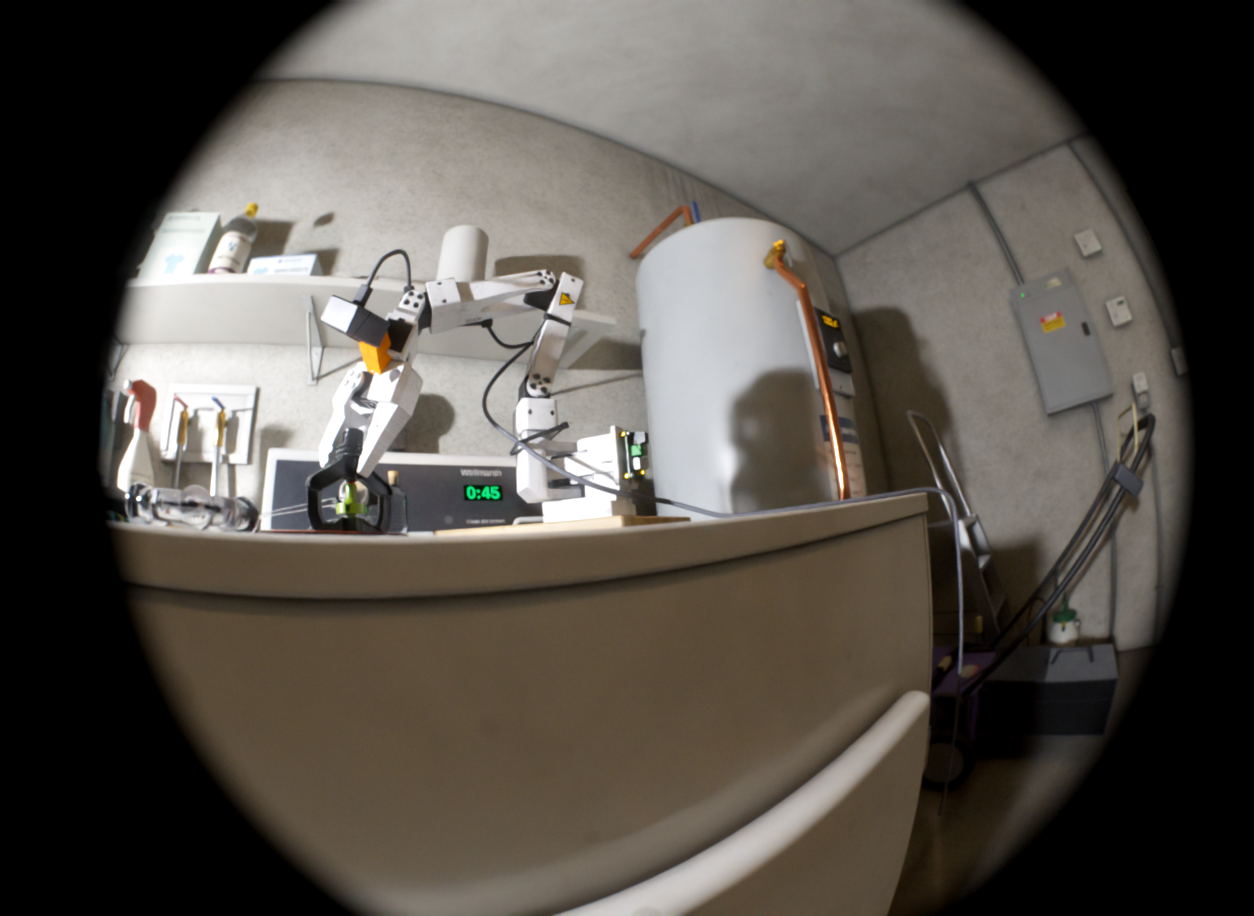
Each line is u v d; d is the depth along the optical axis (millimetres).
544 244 1127
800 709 208
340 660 98
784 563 221
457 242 785
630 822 136
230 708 67
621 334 1217
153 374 439
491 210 1044
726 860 131
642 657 161
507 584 134
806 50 946
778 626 209
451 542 127
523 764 122
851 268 2226
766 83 1127
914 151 1362
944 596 1716
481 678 124
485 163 1058
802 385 773
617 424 1144
